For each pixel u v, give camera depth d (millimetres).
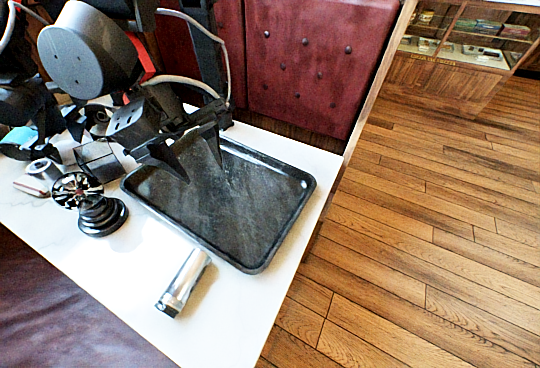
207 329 365
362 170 1672
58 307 623
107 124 711
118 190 550
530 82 2729
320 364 922
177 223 459
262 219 501
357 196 1508
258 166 611
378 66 782
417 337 991
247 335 360
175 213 506
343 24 701
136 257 441
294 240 472
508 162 1763
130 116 227
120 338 579
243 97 1088
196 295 398
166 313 346
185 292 368
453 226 1369
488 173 1678
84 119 575
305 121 1008
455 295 1108
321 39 758
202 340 355
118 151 644
